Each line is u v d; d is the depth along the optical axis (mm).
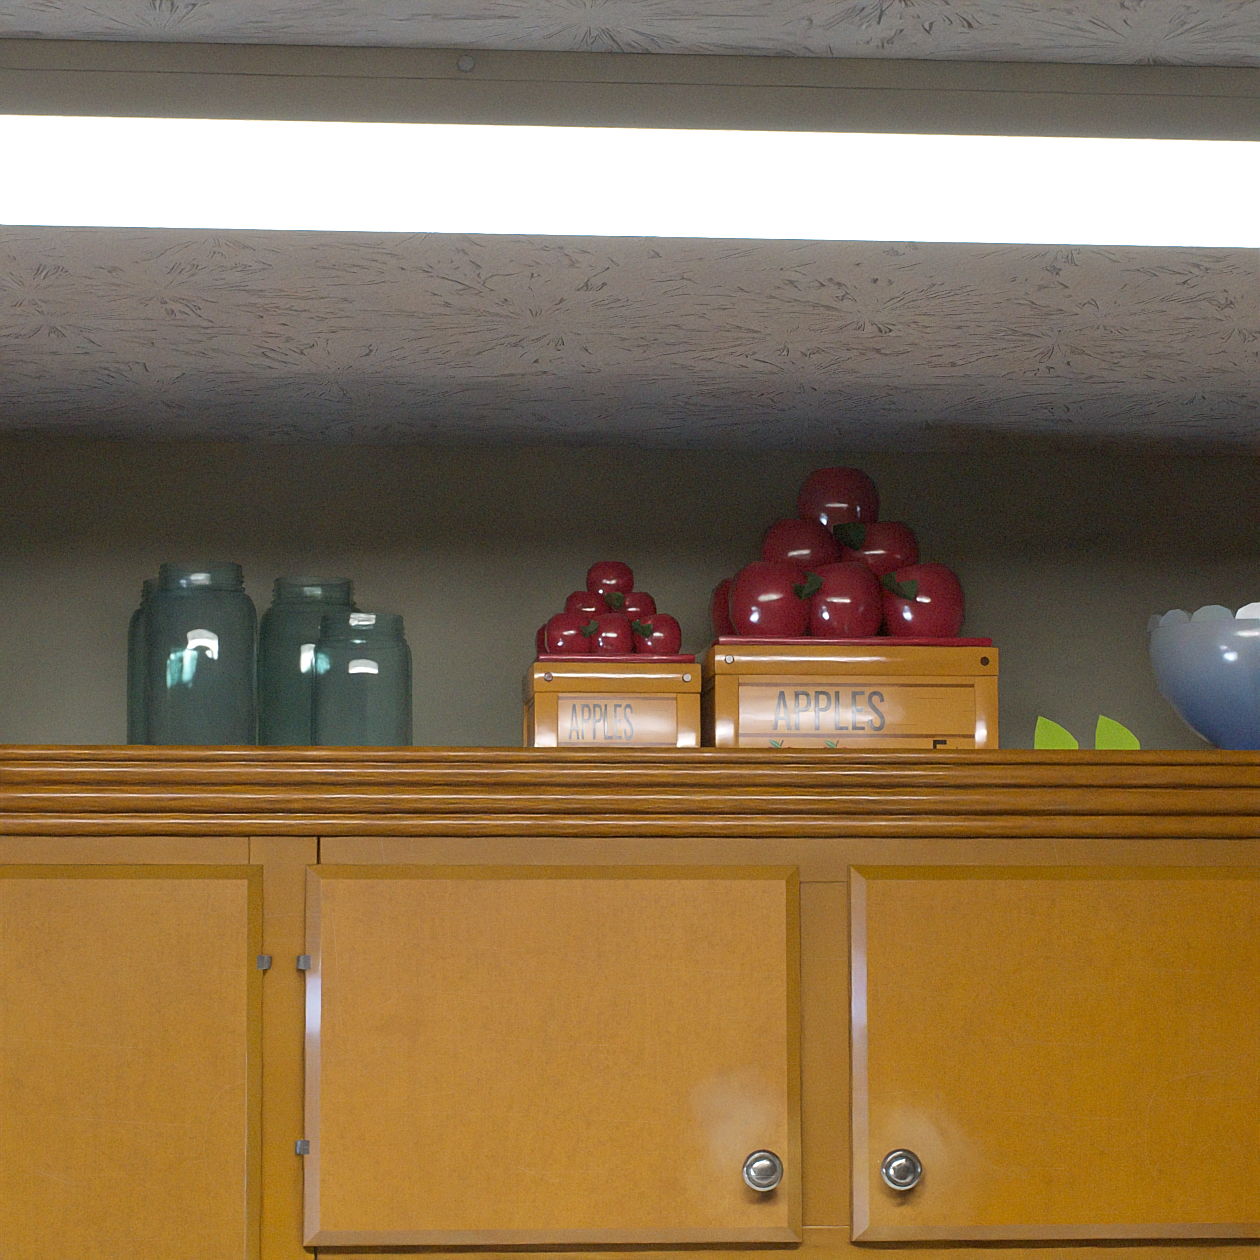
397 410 2991
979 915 2855
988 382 2864
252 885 2803
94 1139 2770
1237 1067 2862
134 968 2786
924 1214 2826
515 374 2823
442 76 1864
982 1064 2843
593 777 2814
